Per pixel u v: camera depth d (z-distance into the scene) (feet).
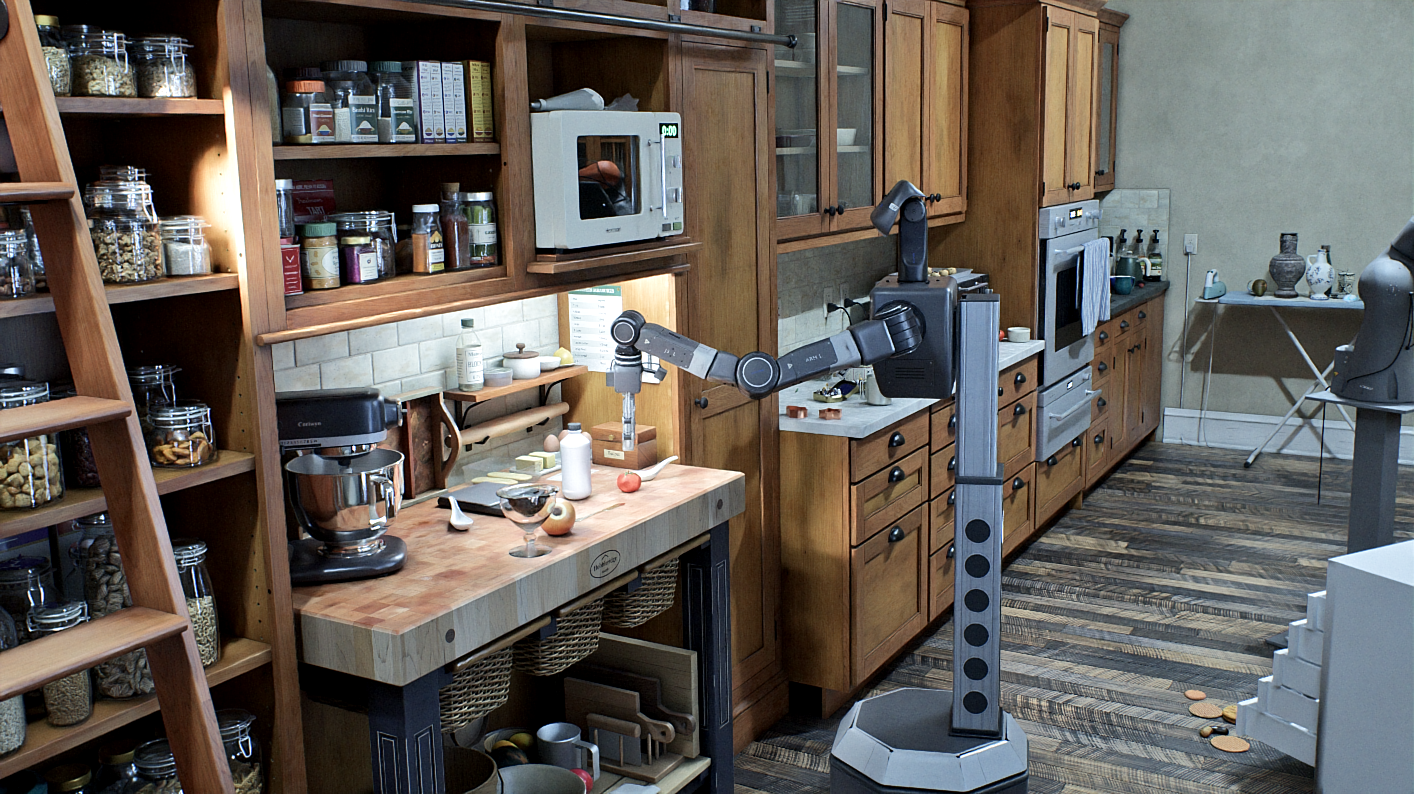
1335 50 22.013
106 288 6.556
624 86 10.871
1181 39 23.197
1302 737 11.189
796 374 9.586
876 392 13.197
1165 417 24.368
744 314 12.024
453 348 10.401
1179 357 24.114
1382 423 13.925
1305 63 22.272
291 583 8.082
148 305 7.669
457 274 8.684
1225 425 23.853
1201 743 12.341
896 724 10.938
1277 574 17.010
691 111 10.929
